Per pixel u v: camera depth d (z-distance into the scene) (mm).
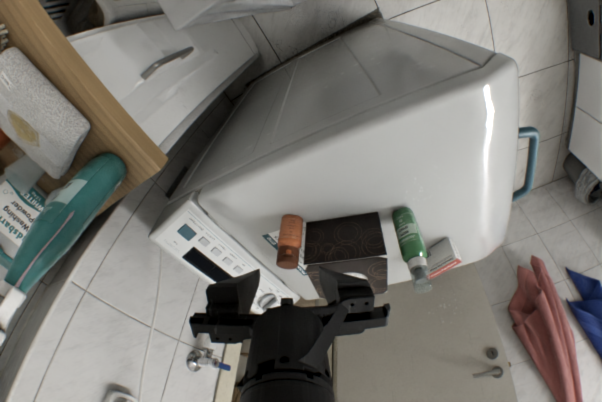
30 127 225
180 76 419
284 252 322
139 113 313
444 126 252
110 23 323
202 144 833
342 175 315
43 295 400
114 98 265
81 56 236
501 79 211
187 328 543
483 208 331
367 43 540
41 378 232
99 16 401
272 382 109
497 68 211
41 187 366
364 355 1129
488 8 681
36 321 305
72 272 354
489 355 764
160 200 605
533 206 1193
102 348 350
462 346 871
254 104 649
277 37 895
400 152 283
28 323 338
